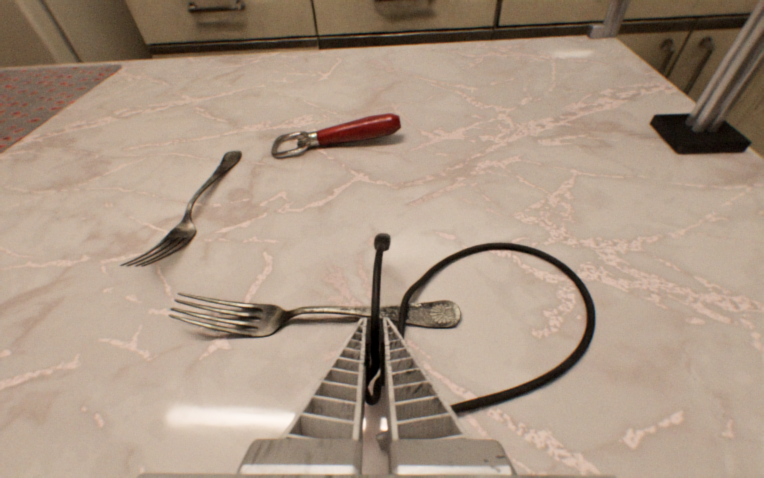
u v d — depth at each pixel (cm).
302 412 10.6
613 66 49.1
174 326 25.0
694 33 77.2
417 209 31.6
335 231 30.5
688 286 24.2
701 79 83.7
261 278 27.4
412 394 12.3
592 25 55.9
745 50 29.4
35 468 19.3
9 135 47.8
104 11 96.3
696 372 20.3
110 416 21.0
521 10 77.3
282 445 8.6
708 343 21.4
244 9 82.3
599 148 36.0
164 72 60.6
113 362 23.4
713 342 21.4
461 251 27.2
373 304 18.9
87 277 28.9
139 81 58.5
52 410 21.5
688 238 27.1
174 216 33.5
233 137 43.1
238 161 39.2
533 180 33.2
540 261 26.6
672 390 19.7
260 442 8.7
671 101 41.4
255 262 28.7
